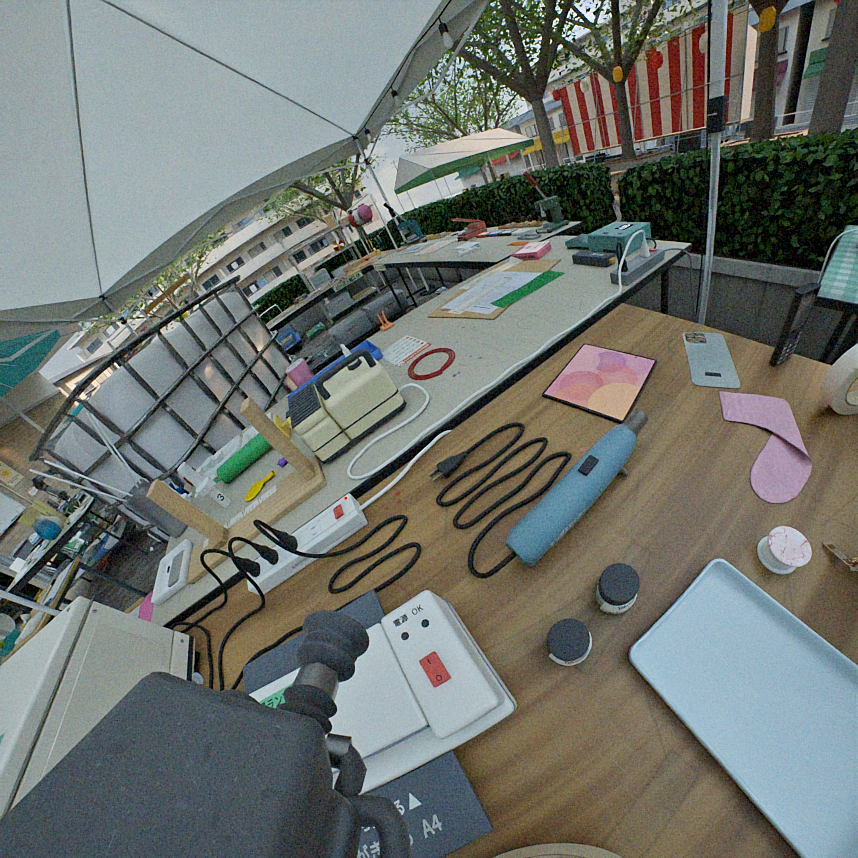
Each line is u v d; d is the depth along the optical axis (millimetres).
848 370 174
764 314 866
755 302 876
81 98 698
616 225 758
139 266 1877
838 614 123
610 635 210
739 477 238
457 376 595
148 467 890
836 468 183
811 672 112
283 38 876
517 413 459
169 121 1062
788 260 698
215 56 917
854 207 450
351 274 2468
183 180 1494
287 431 711
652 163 1039
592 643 212
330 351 2907
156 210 1555
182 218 1826
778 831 69
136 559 2034
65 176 867
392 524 406
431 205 2893
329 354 2851
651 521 263
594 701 177
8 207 661
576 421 400
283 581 402
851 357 171
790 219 619
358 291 4603
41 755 112
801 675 114
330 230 3517
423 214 2895
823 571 146
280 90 1320
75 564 857
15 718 119
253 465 698
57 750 123
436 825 129
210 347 1127
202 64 917
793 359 282
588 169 1299
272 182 2108
